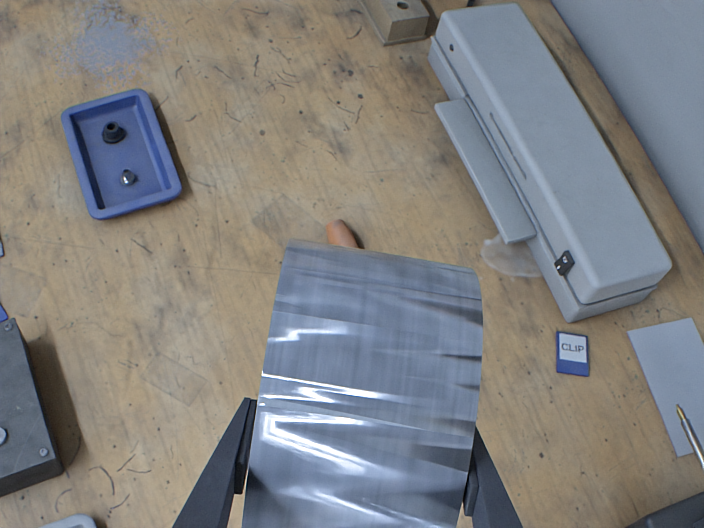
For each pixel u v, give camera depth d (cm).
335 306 20.9
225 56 63.5
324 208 61.5
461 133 62.2
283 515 21.1
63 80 60.9
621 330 63.0
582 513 59.2
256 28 64.7
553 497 59.1
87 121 59.9
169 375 56.8
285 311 20.6
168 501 54.9
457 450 20.7
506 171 62.1
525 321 61.9
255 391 57.5
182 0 64.4
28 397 51.4
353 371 20.4
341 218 61.5
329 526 21.3
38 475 52.4
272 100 63.1
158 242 58.9
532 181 58.9
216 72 63.0
